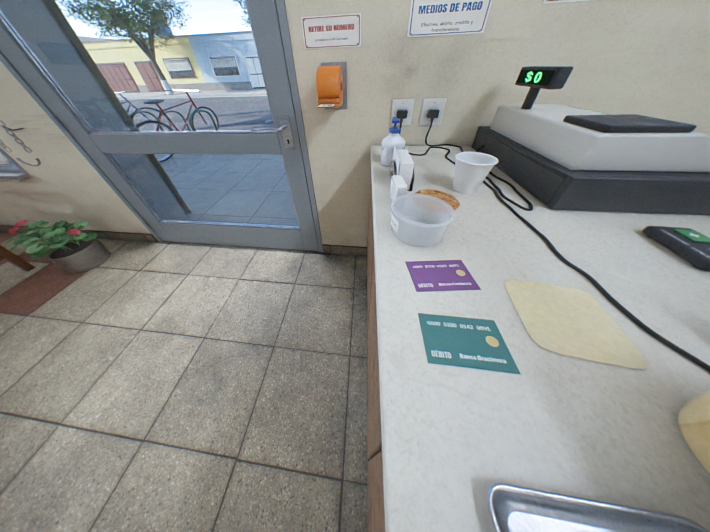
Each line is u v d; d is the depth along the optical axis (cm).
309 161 95.4
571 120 44.8
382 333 25.8
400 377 22.1
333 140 88.1
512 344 24.3
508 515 15.1
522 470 16.8
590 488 16.0
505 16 59.4
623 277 31.1
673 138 36.9
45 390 80.4
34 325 101.8
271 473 62.0
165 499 58.8
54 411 75.2
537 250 36.1
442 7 59.7
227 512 56.8
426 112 76.6
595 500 15.0
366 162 92.6
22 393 79.9
